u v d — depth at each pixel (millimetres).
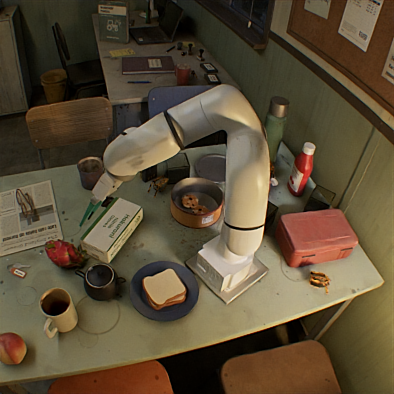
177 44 2144
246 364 1086
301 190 1238
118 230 1006
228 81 1888
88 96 3100
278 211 1201
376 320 1084
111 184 754
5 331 797
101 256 977
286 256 1039
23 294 883
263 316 911
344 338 1275
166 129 628
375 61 908
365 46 929
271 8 1384
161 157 651
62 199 1154
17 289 891
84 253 969
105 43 2198
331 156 1225
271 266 1033
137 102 1695
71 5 2633
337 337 1322
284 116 1234
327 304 951
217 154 1382
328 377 1057
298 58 1290
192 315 899
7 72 2480
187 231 1105
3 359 696
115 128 1858
